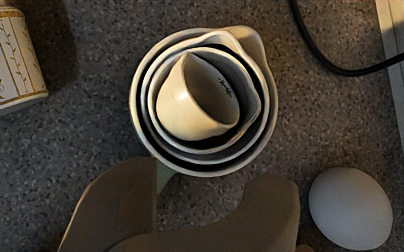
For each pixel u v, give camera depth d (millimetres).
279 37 487
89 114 443
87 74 445
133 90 381
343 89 498
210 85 404
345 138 494
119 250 186
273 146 477
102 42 450
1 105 365
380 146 502
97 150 442
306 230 478
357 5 508
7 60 369
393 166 503
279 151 478
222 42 384
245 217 209
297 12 486
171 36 390
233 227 202
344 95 498
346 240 435
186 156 398
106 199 215
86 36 447
